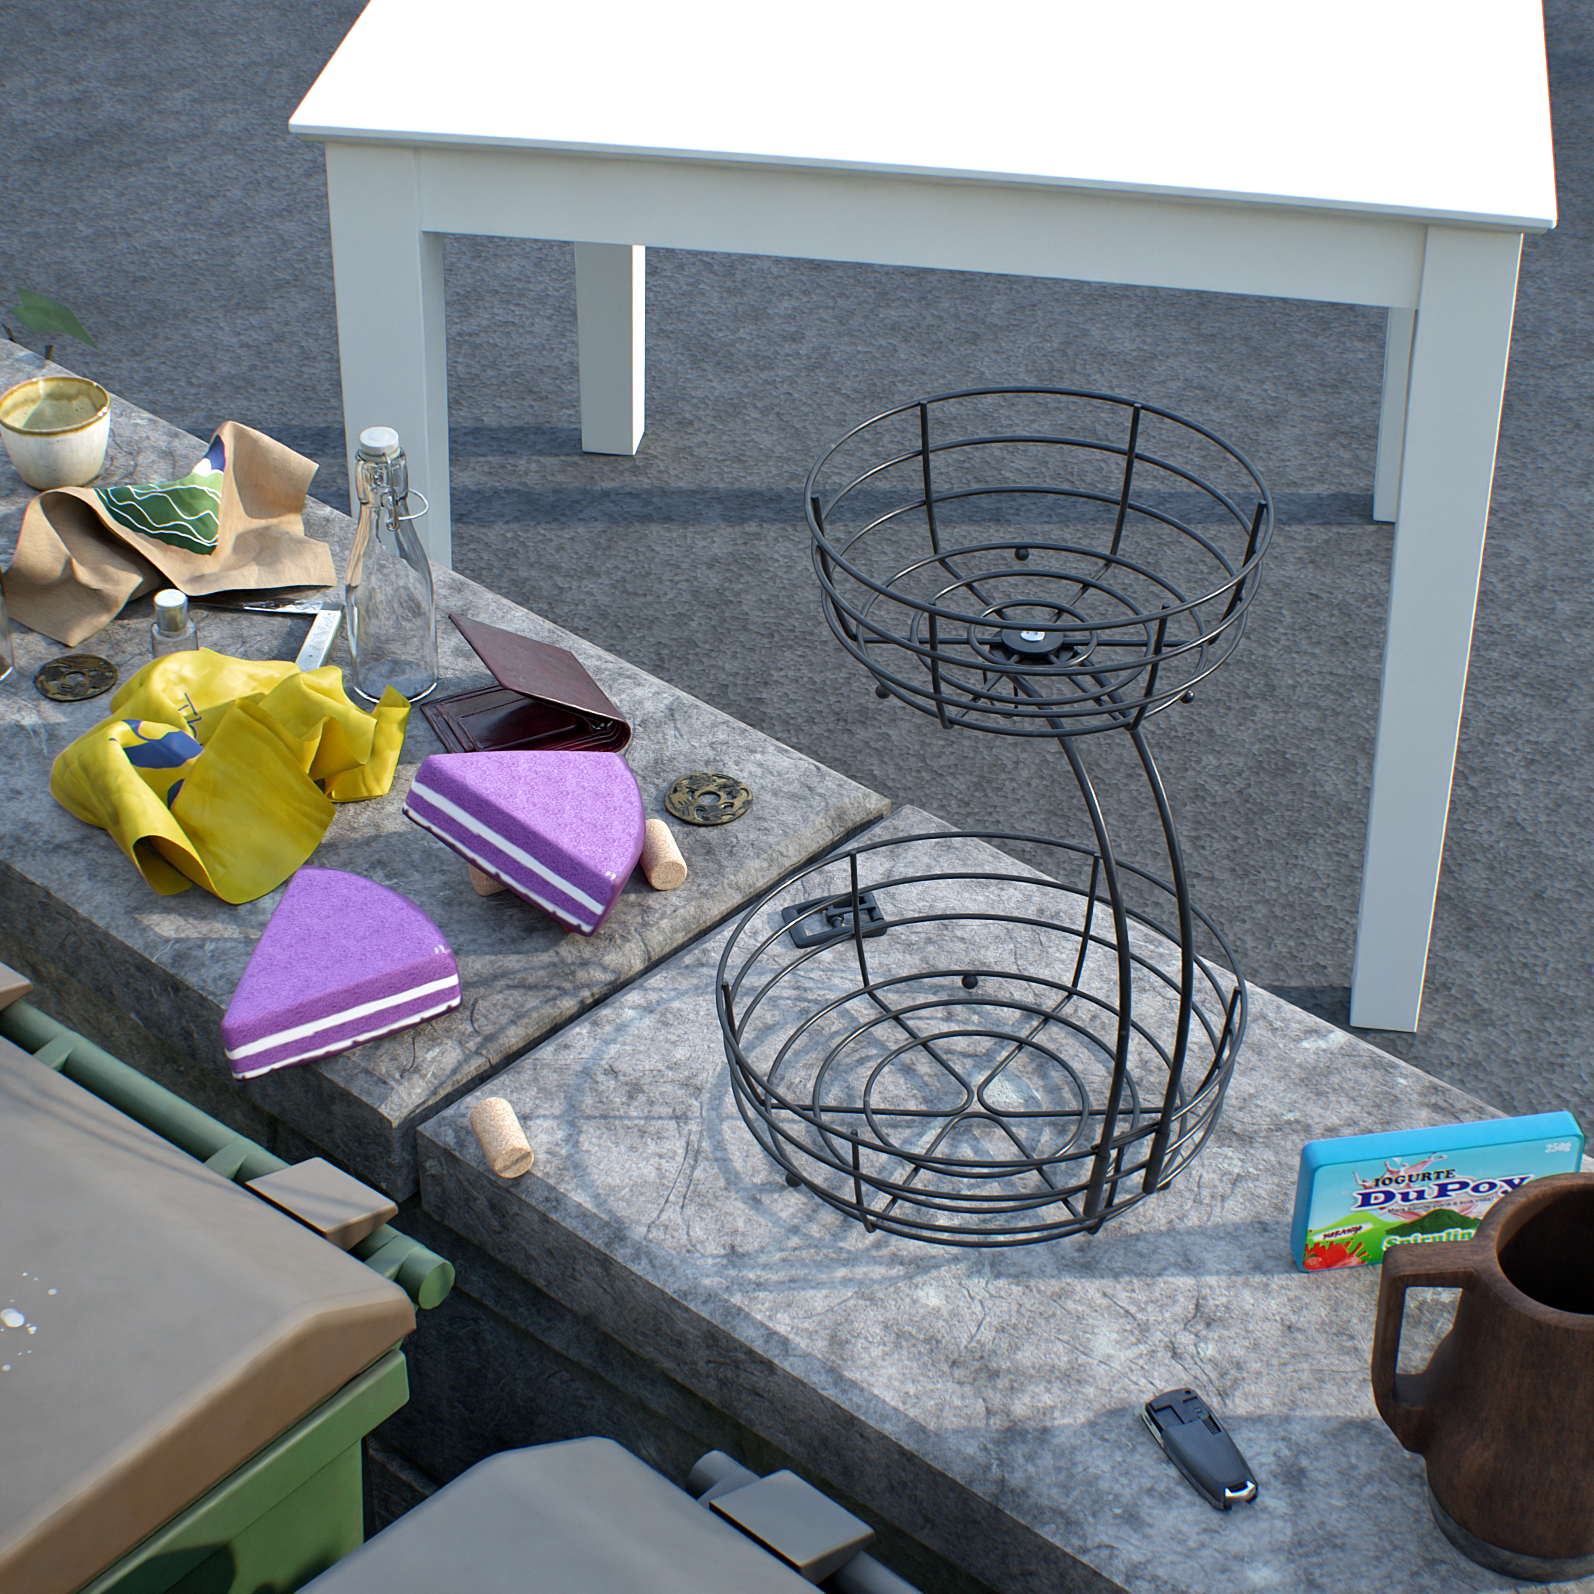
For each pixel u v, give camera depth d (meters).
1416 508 3.115
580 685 2.211
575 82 3.105
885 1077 1.947
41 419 2.489
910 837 1.972
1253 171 2.964
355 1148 1.974
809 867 1.948
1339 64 3.153
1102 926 2.060
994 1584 1.729
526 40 3.183
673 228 3.082
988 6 3.252
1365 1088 1.940
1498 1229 1.598
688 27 3.207
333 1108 1.970
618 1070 1.951
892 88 3.096
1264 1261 1.823
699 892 2.086
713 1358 1.816
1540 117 3.067
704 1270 1.820
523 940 2.048
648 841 2.089
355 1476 1.774
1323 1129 1.911
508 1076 1.946
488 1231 1.920
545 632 2.317
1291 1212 1.854
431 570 2.378
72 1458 1.581
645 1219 1.852
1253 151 2.997
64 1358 1.632
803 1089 1.938
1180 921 1.684
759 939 2.048
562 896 2.023
